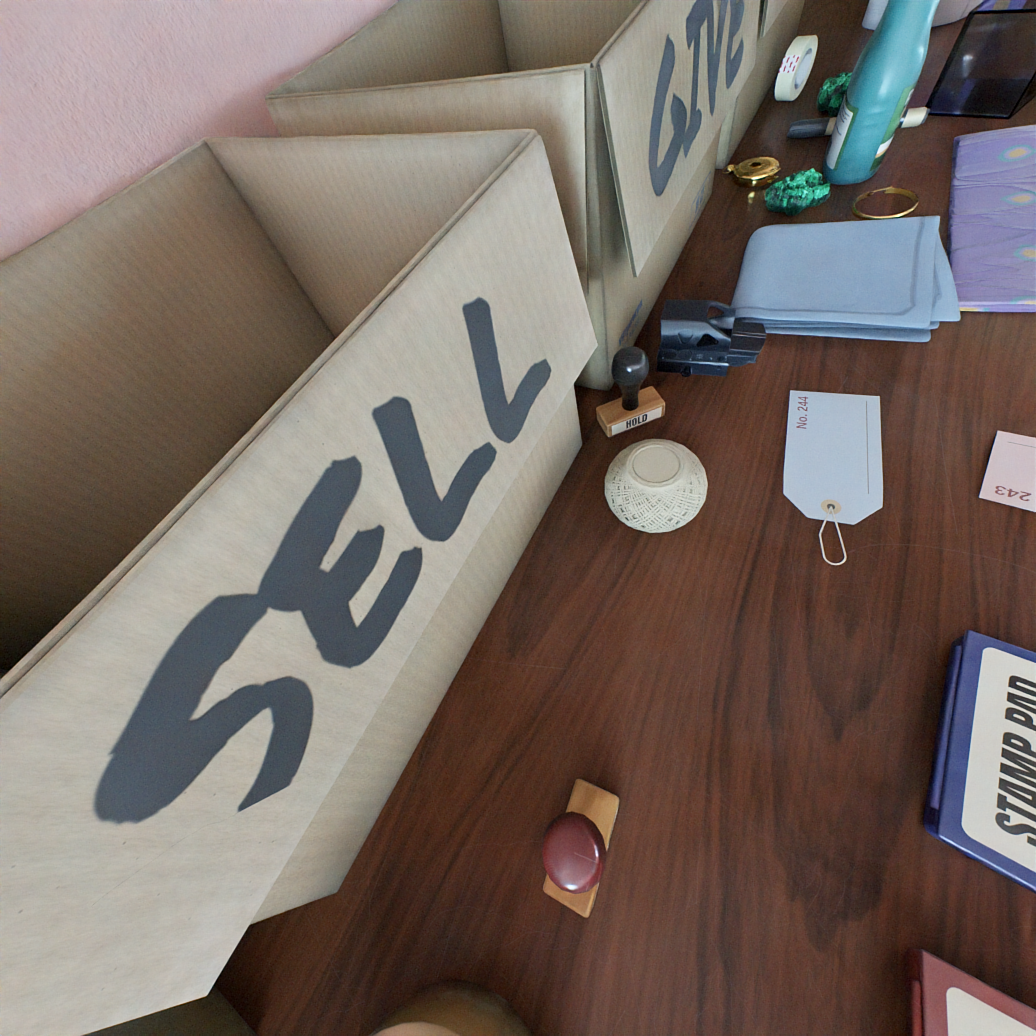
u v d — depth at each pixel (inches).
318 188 11.29
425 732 11.42
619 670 11.25
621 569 12.64
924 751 9.29
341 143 9.98
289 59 15.04
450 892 9.62
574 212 10.96
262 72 14.49
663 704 10.65
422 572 7.82
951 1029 7.18
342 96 11.66
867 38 26.05
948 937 8.02
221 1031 8.84
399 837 10.33
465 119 10.64
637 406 14.59
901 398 13.66
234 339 13.81
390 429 6.56
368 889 9.95
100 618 4.30
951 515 11.59
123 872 4.95
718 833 9.23
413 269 6.41
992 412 12.84
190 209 11.98
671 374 16.09
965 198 17.43
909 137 20.46
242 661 5.49
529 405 9.35
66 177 11.58
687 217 18.79
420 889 9.76
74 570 12.17
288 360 15.51
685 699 10.61
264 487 5.26
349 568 6.48
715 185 21.92
